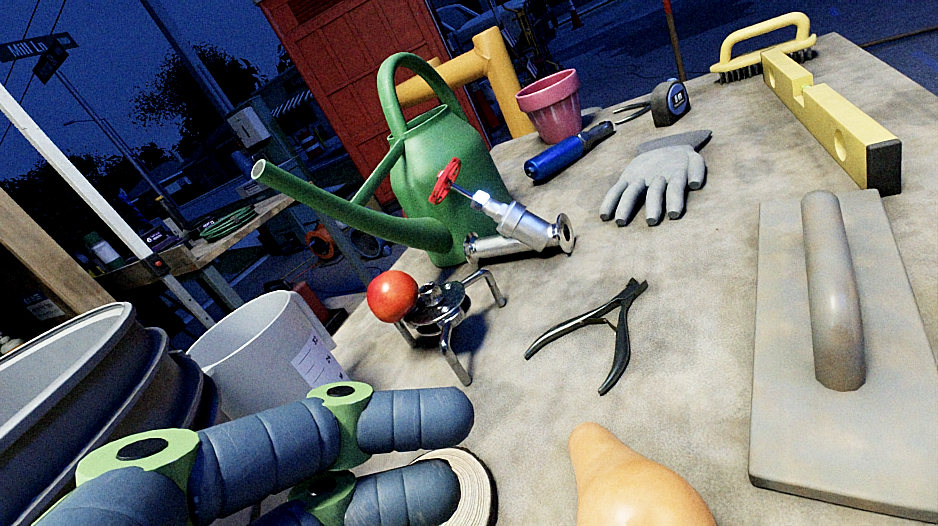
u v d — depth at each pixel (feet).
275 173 1.258
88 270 7.106
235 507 0.236
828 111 1.428
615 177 2.145
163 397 0.645
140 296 6.705
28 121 3.508
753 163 1.683
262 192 13.649
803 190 1.405
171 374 0.705
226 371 1.088
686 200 1.673
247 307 1.394
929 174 1.210
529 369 1.276
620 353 1.131
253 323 1.413
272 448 0.251
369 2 10.739
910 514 0.621
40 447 0.460
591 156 2.543
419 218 1.885
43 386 0.909
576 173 2.420
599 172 2.288
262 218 5.375
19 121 3.459
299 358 1.202
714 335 1.081
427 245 1.879
